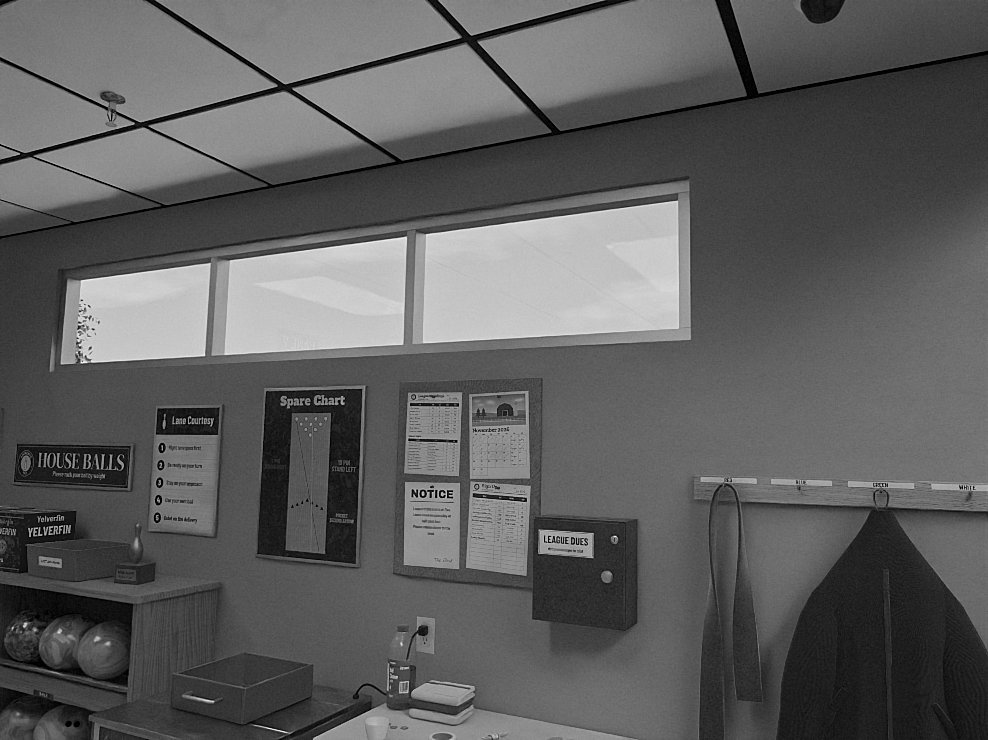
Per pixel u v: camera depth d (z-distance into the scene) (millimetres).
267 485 2861
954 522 1870
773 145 2162
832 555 1984
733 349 2153
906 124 2012
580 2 1746
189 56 2021
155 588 2740
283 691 2407
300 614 2743
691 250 2237
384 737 2111
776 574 2040
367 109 2310
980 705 1700
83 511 3338
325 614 2694
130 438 3250
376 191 2790
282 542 2800
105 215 3412
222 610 2913
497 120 2368
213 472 2993
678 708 2118
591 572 2134
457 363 2557
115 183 2998
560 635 2294
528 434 2392
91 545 3176
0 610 3097
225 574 2926
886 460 1951
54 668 2929
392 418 2653
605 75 2076
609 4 1761
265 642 2802
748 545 2080
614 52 1958
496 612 2397
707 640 2044
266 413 2901
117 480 3241
